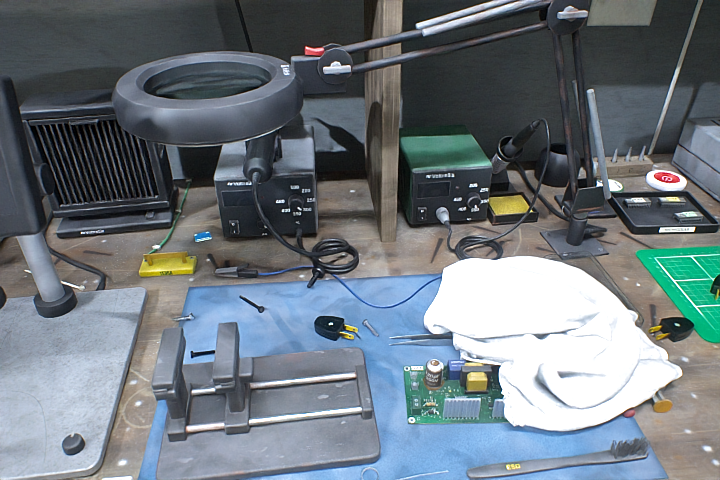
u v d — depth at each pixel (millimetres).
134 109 534
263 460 520
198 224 871
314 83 613
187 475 508
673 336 654
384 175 767
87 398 582
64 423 557
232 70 653
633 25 976
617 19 967
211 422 554
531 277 651
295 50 949
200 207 912
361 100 1007
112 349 638
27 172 452
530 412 547
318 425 550
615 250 808
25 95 948
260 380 597
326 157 1062
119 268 782
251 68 642
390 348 651
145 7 891
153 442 552
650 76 1035
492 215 856
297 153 830
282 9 912
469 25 616
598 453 532
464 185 822
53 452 531
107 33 907
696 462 533
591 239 824
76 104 763
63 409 571
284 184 782
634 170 976
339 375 588
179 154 1031
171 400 526
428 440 551
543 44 983
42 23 891
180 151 1028
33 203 459
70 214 834
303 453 525
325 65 601
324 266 760
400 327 680
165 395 494
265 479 518
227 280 759
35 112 748
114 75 944
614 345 603
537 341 618
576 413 552
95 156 804
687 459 535
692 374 620
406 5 926
